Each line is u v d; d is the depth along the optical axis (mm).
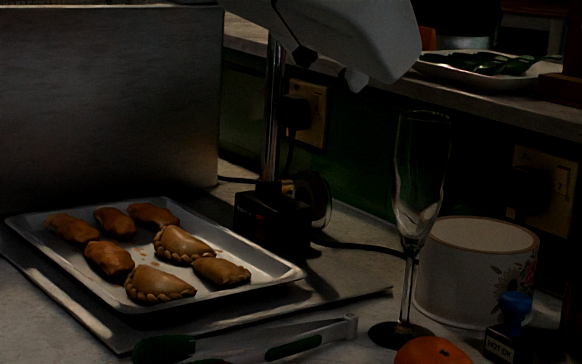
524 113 1058
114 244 1029
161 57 1231
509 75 1249
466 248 947
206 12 1254
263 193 1137
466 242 968
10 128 1134
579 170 1015
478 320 957
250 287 948
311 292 997
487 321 958
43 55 1135
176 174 1293
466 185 1155
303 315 968
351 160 1323
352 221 1277
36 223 1118
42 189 1179
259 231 1111
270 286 982
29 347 860
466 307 956
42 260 1034
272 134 1121
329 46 705
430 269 976
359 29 640
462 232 999
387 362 878
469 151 1144
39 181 1174
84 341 879
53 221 1096
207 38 1266
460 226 1018
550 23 3875
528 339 875
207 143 1310
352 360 877
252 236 1136
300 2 662
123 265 978
